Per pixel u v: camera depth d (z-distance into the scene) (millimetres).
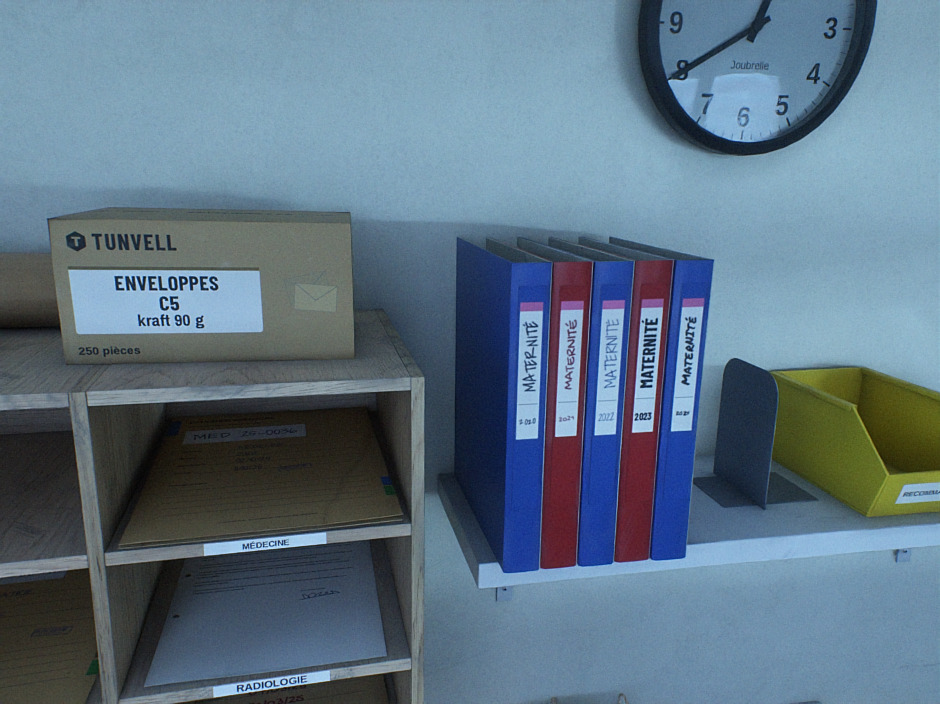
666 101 934
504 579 814
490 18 904
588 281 723
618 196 994
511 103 934
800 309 1097
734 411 998
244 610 794
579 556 800
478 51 910
